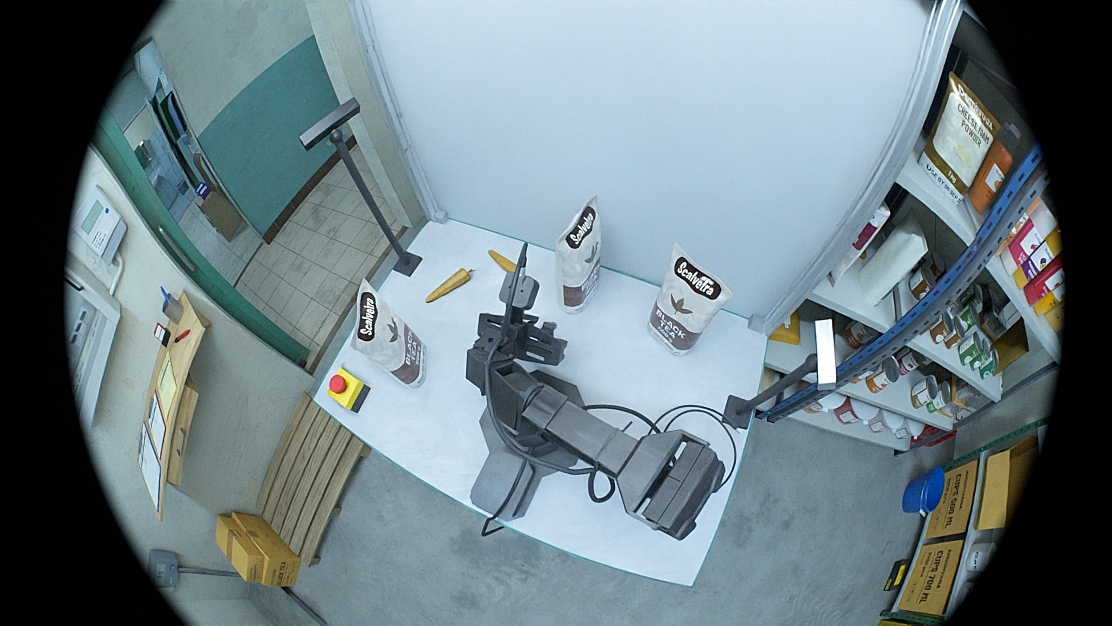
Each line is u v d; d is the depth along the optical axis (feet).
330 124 1.569
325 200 7.143
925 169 1.153
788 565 3.292
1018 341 0.995
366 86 4.000
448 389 2.345
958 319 1.705
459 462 2.098
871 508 3.408
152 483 0.964
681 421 2.186
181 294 2.145
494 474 1.901
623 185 2.029
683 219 2.045
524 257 1.686
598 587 3.500
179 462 1.456
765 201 1.658
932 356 1.877
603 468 1.390
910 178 1.120
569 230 1.932
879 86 0.798
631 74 1.411
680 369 2.363
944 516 2.029
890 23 0.493
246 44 3.293
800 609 2.768
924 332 1.901
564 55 1.446
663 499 0.994
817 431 4.289
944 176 1.025
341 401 2.115
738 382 2.289
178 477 1.370
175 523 1.365
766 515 3.779
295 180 6.763
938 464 3.296
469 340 2.523
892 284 1.851
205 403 2.665
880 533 3.071
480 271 2.811
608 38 1.290
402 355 2.048
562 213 2.469
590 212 2.067
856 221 1.326
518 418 1.396
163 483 1.066
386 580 3.430
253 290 5.961
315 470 3.951
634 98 1.518
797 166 1.391
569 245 1.971
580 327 2.547
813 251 1.739
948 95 0.652
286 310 5.663
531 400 1.348
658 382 2.327
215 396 2.870
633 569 1.721
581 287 2.319
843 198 1.367
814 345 3.299
